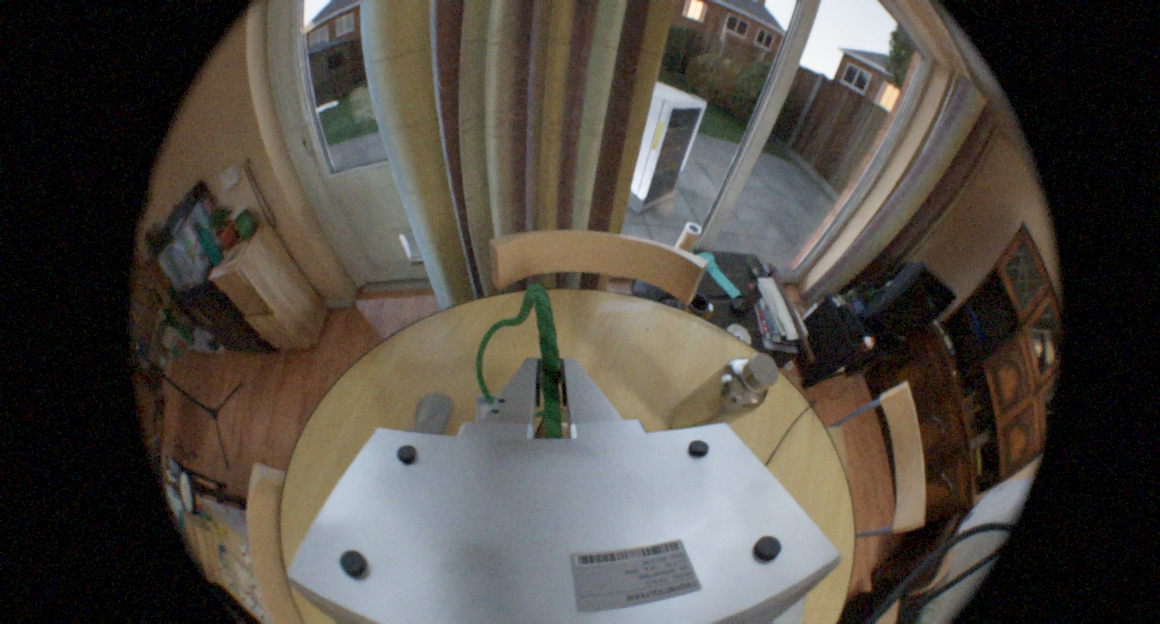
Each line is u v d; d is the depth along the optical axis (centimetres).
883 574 60.1
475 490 5.7
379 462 5.8
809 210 279.0
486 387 43.6
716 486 6.0
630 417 47.5
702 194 236.9
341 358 112.8
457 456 6.7
